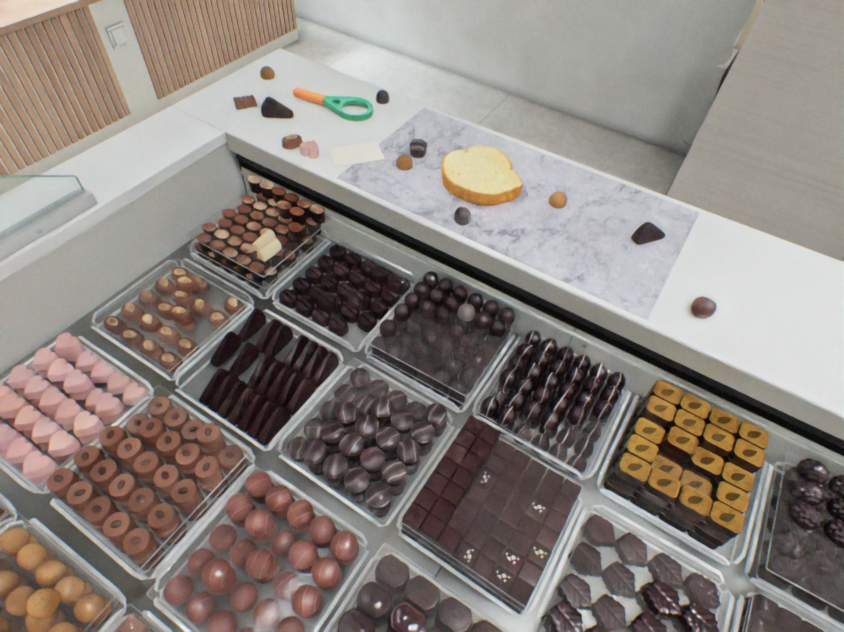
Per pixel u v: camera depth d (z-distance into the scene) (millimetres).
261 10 2720
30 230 714
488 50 2693
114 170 828
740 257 776
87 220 769
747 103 1697
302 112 957
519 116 2642
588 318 730
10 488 665
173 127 908
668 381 740
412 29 2846
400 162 856
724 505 631
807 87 1591
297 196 918
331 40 3041
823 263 776
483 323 785
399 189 834
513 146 922
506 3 2502
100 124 2280
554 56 2537
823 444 680
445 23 2725
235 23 2623
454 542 595
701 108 2343
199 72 2580
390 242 880
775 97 1648
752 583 638
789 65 1580
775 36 1555
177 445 652
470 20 2646
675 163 2455
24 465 645
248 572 577
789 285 745
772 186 1812
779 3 1505
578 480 706
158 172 833
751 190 1855
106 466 632
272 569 586
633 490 665
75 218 758
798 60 1562
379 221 838
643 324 690
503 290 816
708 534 639
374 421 689
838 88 1555
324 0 3028
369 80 2787
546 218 808
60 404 697
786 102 1641
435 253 820
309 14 3145
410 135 928
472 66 2795
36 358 738
